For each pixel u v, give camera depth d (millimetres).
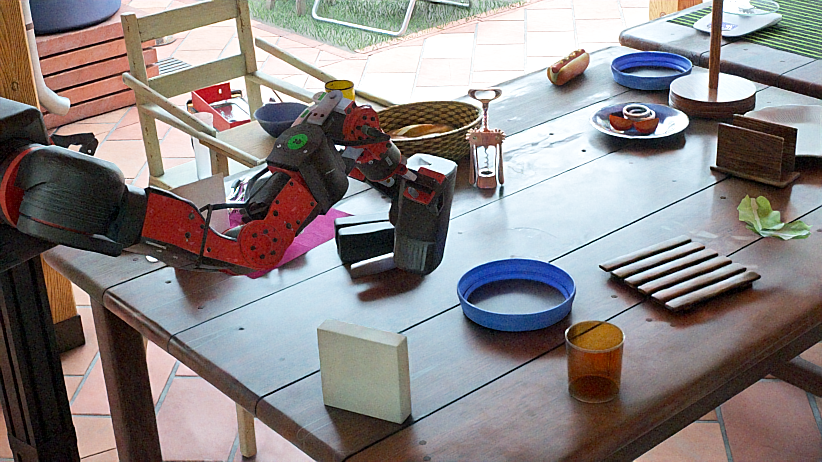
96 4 4862
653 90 2751
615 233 2128
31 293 1515
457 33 5800
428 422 1651
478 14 6033
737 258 2026
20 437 1594
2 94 3028
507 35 5730
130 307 1971
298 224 1481
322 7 6284
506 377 1740
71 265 2111
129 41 2864
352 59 5515
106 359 2275
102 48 4930
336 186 1545
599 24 5822
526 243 2107
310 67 2949
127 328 2246
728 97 2582
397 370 1613
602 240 2106
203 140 2658
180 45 5825
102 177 1336
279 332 1878
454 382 1735
